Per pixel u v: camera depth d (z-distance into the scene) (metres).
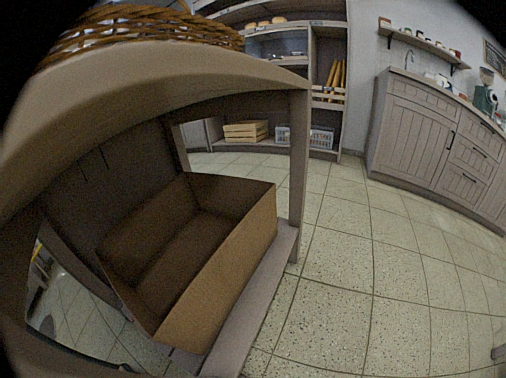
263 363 0.415
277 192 1.028
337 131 1.418
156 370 0.358
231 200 0.479
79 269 0.212
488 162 0.458
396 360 0.367
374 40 0.579
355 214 0.868
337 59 0.867
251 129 1.410
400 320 0.462
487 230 0.753
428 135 0.684
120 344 0.388
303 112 0.278
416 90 0.519
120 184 0.326
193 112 0.347
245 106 0.309
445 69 0.402
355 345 0.432
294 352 0.437
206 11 0.490
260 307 0.350
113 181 0.300
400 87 0.565
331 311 0.522
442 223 0.815
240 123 1.663
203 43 0.100
